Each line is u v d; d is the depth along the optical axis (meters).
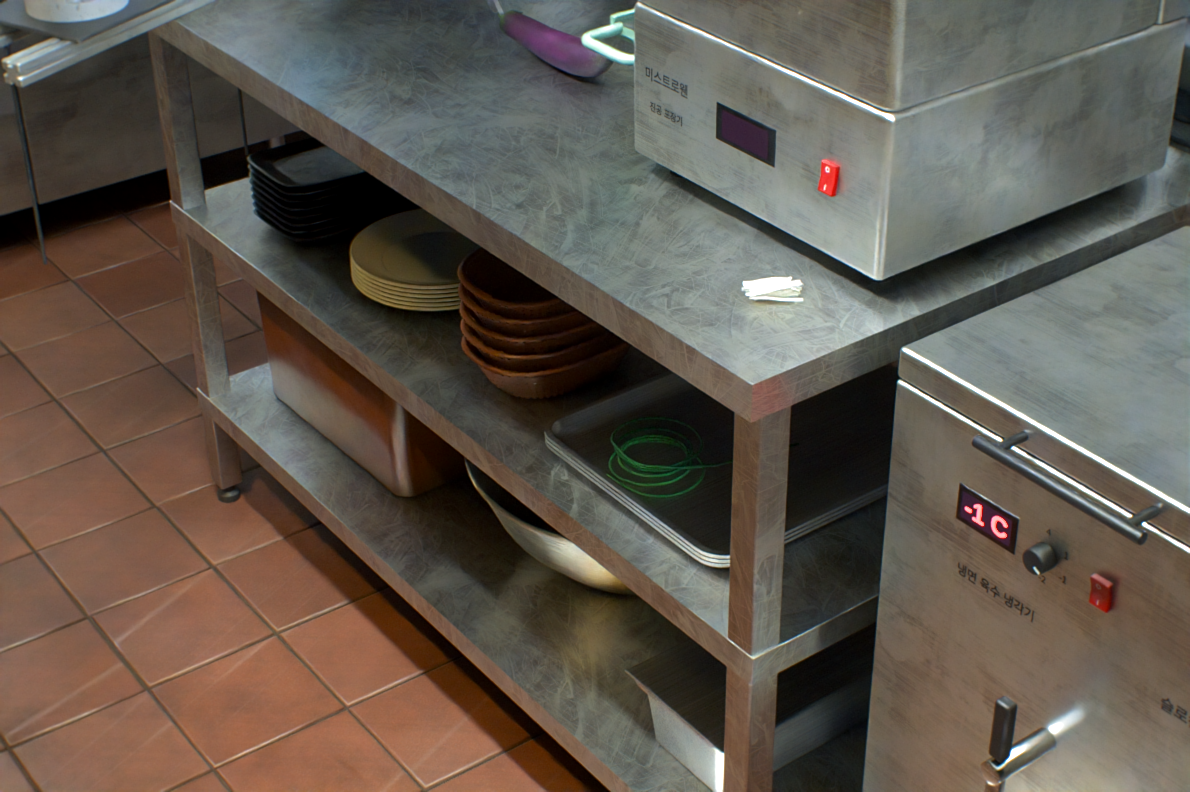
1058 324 1.733
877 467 2.100
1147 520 1.498
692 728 2.078
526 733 2.520
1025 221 1.859
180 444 3.134
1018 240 1.878
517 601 2.440
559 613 2.418
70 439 3.150
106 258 3.713
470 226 1.969
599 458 2.120
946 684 1.805
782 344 1.706
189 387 3.293
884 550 1.816
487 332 2.193
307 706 2.570
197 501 2.991
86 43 2.314
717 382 1.689
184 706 2.571
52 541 2.903
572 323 2.207
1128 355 1.684
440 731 2.525
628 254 1.859
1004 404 1.616
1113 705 1.621
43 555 2.872
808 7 1.711
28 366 3.356
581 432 2.165
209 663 2.656
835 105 1.725
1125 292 1.784
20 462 3.091
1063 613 1.636
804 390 1.694
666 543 2.005
